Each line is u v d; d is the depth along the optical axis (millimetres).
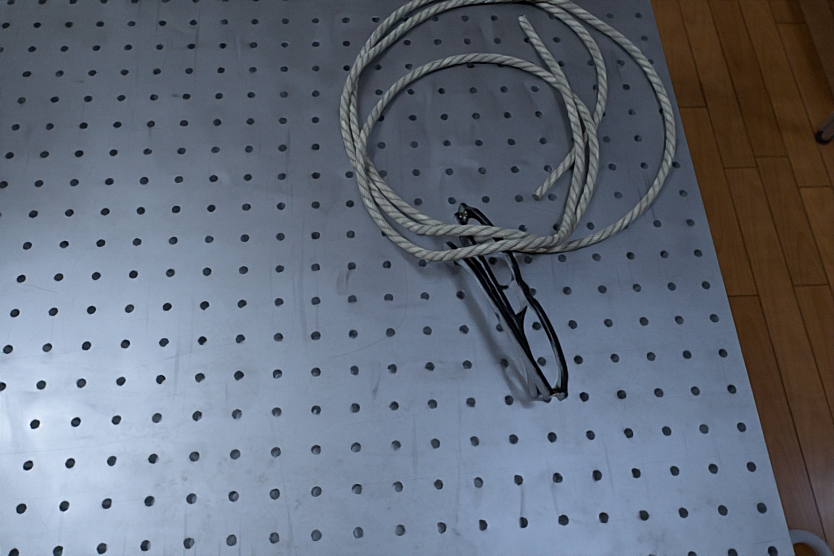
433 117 488
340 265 439
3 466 380
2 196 448
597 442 400
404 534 375
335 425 398
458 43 517
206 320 420
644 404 411
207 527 372
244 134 475
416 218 449
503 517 381
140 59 498
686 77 1419
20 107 476
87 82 487
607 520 385
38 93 482
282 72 498
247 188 458
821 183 1329
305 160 469
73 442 387
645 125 494
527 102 497
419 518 379
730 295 1223
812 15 1505
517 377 414
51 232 439
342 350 416
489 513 382
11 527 368
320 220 451
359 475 387
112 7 516
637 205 460
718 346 428
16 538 366
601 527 381
